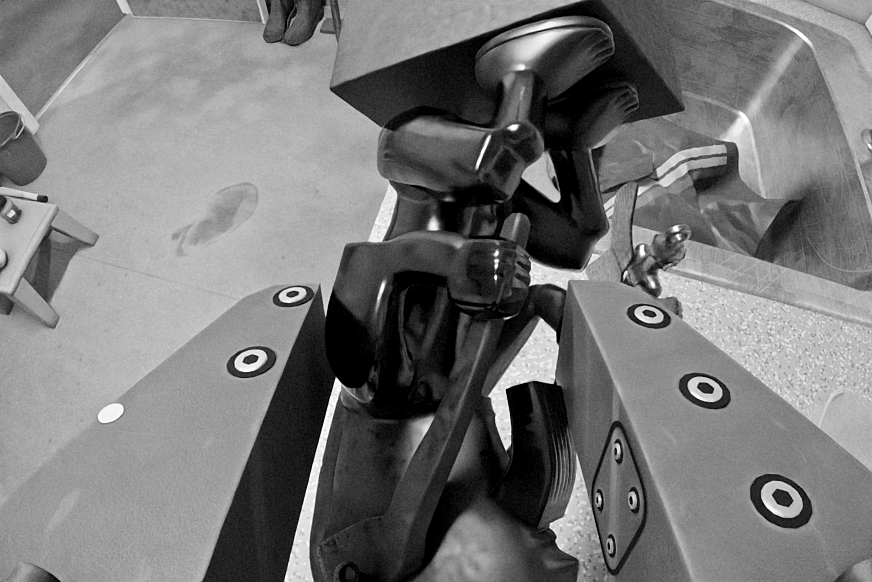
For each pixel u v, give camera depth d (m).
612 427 0.068
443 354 0.101
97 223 1.483
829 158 0.488
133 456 0.057
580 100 0.111
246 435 0.061
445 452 0.079
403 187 0.115
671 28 0.632
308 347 0.088
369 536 0.092
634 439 0.060
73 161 1.618
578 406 0.088
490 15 0.102
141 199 1.525
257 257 1.422
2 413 1.177
